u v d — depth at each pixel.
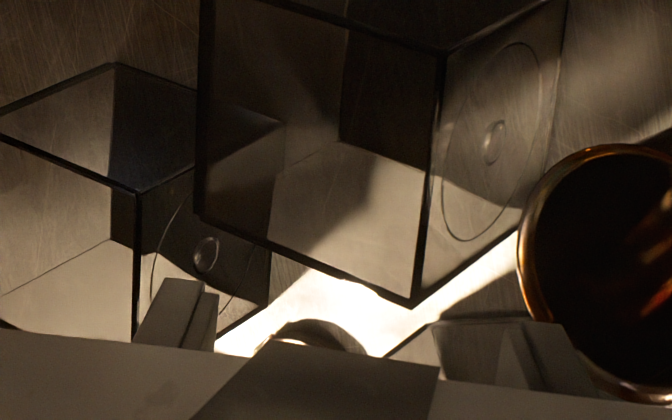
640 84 0.408
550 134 0.436
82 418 0.099
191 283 0.186
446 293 0.489
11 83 0.604
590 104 0.423
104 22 0.553
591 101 0.423
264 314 0.553
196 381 0.108
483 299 0.479
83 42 0.565
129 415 0.099
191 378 0.108
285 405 0.095
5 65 0.602
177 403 0.102
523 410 0.106
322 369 0.108
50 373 0.108
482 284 0.477
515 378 0.169
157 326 0.166
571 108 0.428
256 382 0.101
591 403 0.109
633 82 0.410
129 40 0.548
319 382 0.104
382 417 0.095
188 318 0.170
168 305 0.175
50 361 0.110
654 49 0.401
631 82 0.410
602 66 0.415
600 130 0.424
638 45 0.404
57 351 0.113
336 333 0.531
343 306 0.524
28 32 0.585
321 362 0.111
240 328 0.565
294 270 0.534
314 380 0.104
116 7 0.546
